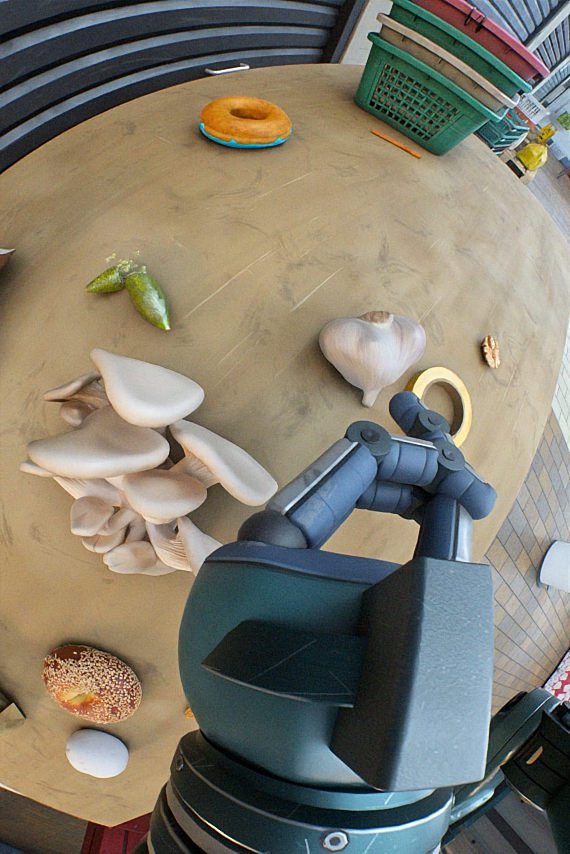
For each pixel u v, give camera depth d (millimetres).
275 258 199
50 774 105
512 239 291
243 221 194
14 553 144
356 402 209
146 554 137
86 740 119
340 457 79
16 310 150
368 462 80
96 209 164
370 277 217
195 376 184
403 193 237
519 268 285
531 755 80
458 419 225
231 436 189
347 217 216
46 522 155
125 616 164
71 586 156
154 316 163
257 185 198
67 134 147
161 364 179
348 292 212
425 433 110
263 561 51
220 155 190
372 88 195
